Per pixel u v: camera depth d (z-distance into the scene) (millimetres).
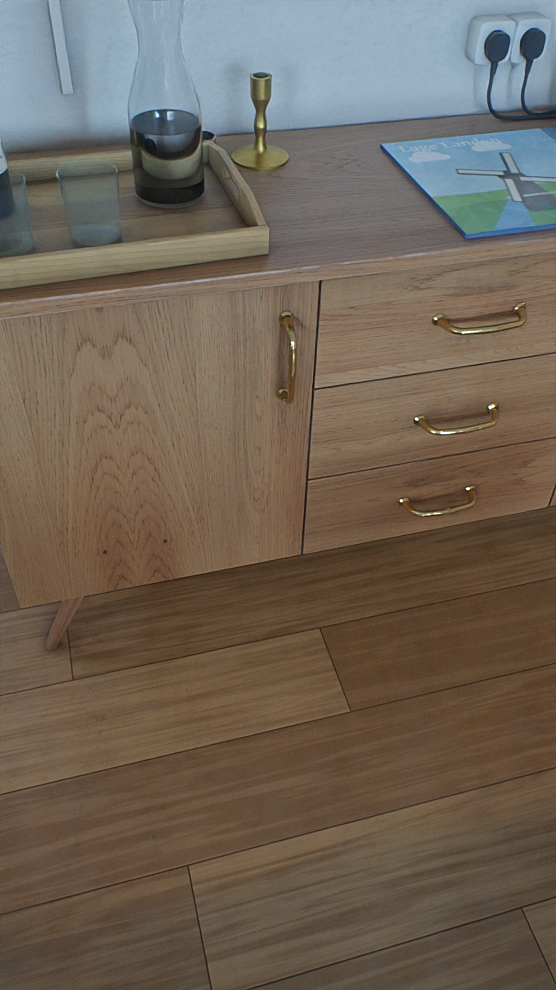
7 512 1194
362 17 1262
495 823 1314
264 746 1401
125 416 1128
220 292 1031
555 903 1229
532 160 1259
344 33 1271
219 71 1262
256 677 1499
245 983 1144
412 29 1294
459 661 1533
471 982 1151
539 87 1419
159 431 1163
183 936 1186
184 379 1111
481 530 1775
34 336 1005
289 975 1153
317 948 1178
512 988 1147
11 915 1201
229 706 1455
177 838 1286
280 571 1680
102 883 1236
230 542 1373
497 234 1096
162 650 1537
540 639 1573
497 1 1299
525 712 1459
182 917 1204
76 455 1154
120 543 1304
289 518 1370
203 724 1429
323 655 1536
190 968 1156
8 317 965
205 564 1396
